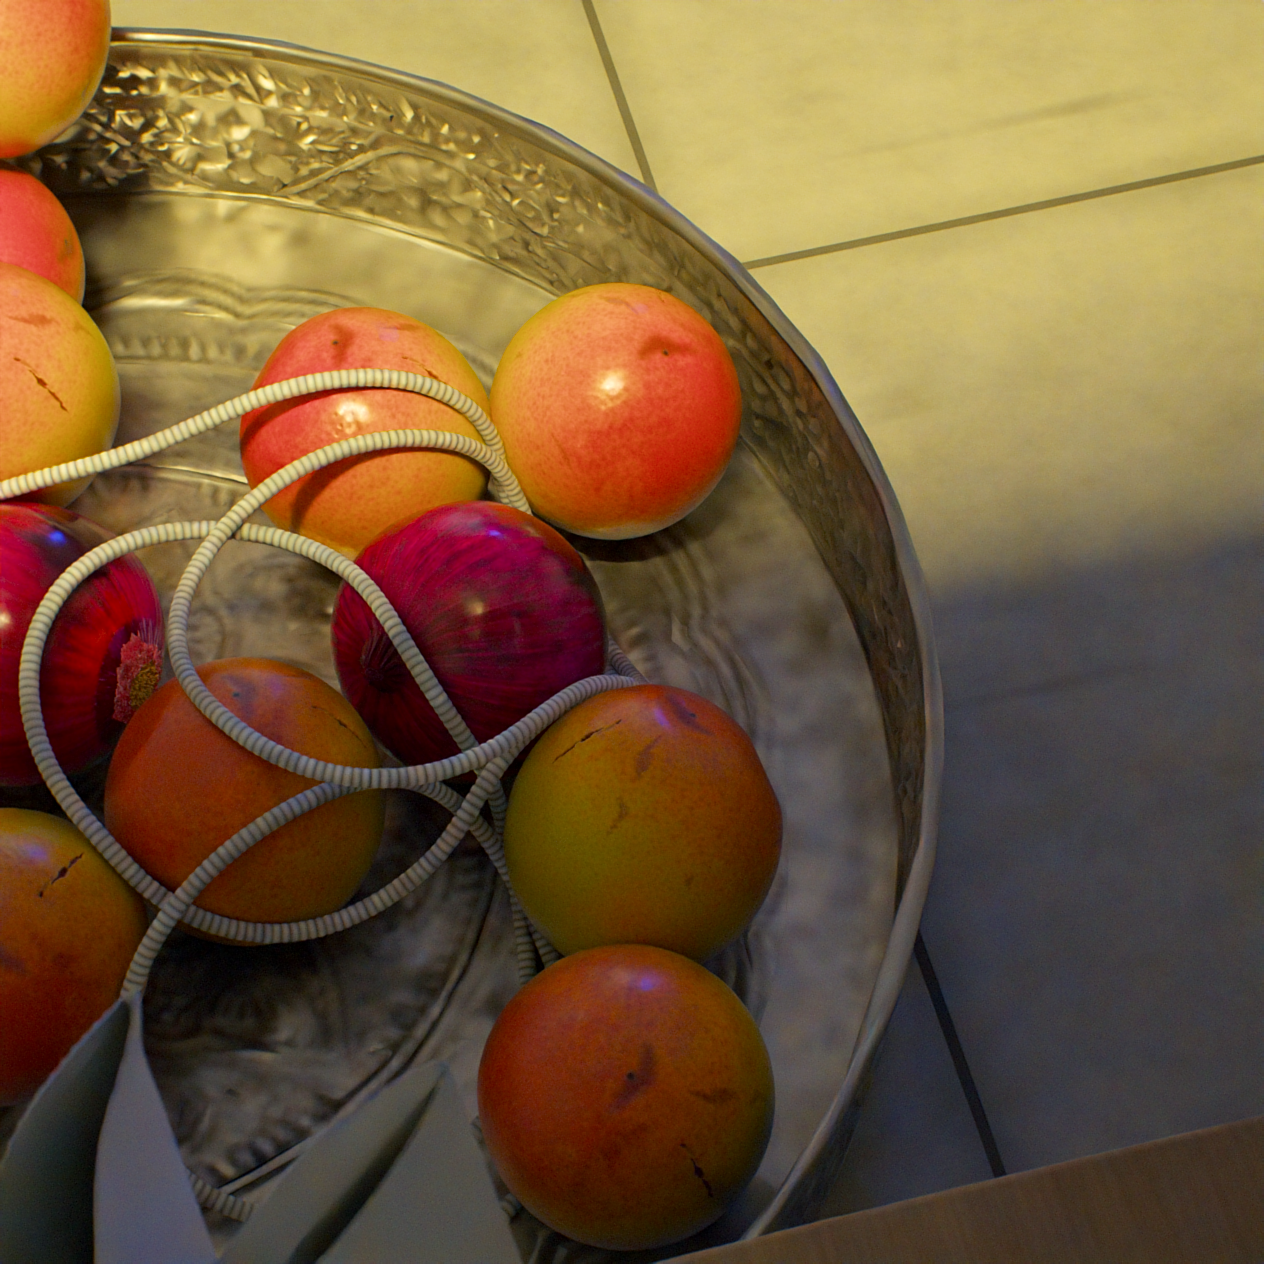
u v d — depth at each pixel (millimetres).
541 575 693
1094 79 909
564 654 693
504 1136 621
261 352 835
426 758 705
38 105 762
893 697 738
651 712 665
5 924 632
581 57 918
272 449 731
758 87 909
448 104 805
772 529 794
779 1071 693
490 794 699
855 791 741
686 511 759
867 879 725
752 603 778
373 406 723
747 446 814
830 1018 701
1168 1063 701
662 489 743
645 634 772
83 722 699
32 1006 633
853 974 709
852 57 916
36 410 714
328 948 714
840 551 771
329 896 678
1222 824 742
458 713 688
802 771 745
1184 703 765
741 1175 626
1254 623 780
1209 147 890
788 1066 694
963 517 804
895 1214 452
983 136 894
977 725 761
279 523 750
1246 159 887
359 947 714
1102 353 840
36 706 670
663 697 673
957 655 775
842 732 752
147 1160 208
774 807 673
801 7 931
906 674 716
